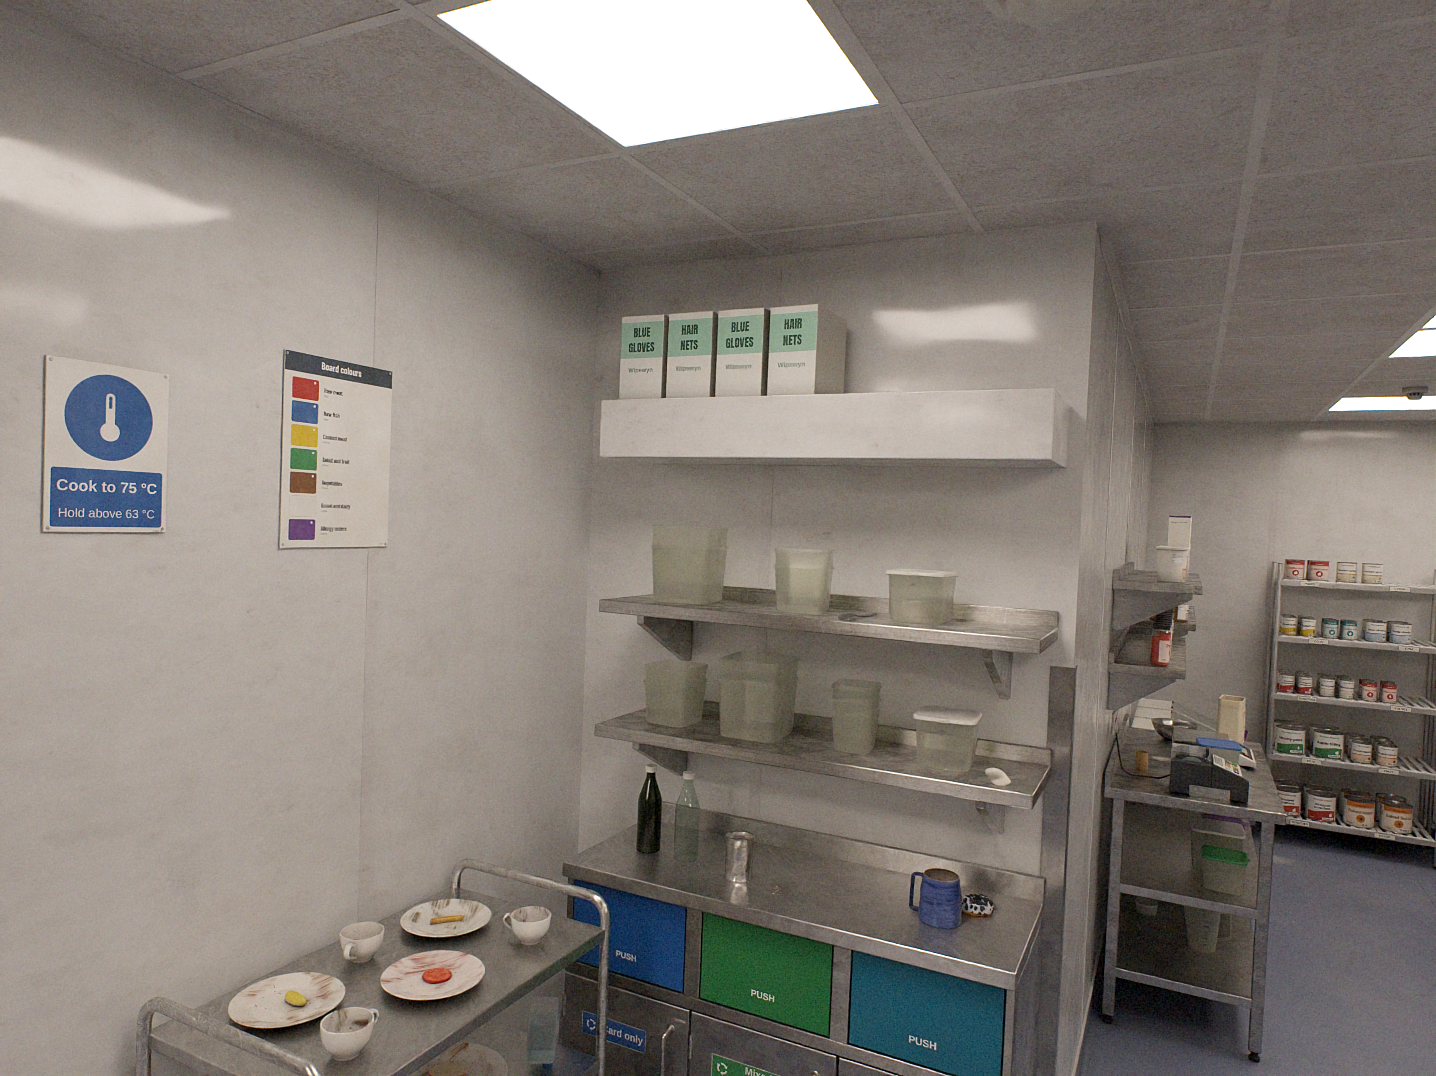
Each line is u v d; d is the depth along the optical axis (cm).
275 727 198.3
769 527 270.4
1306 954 414.1
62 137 155.8
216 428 183.0
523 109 178.7
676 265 283.7
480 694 256.1
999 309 240.8
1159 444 634.7
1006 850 241.1
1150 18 138.6
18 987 156.2
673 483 285.0
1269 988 381.3
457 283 240.4
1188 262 260.9
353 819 218.5
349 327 210.5
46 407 155.1
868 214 231.3
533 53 157.3
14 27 148.8
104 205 162.3
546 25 148.1
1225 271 268.2
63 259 156.9
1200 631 624.4
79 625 162.0
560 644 288.1
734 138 188.5
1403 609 574.0
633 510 291.5
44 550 156.4
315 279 201.8
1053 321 234.8
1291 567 562.1
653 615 251.4
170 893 179.2
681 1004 236.4
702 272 279.8
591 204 232.1
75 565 160.9
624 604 255.6
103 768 166.8
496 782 264.0
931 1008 207.7
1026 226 235.5
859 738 255.3
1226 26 139.9
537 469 273.7
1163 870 361.1
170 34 155.2
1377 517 579.6
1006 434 211.2
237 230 184.9
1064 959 250.0
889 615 246.6
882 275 254.7
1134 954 358.6
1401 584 560.8
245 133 185.4
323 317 204.1
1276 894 483.0
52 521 156.8
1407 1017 362.3
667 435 251.3
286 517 197.5
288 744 201.4
